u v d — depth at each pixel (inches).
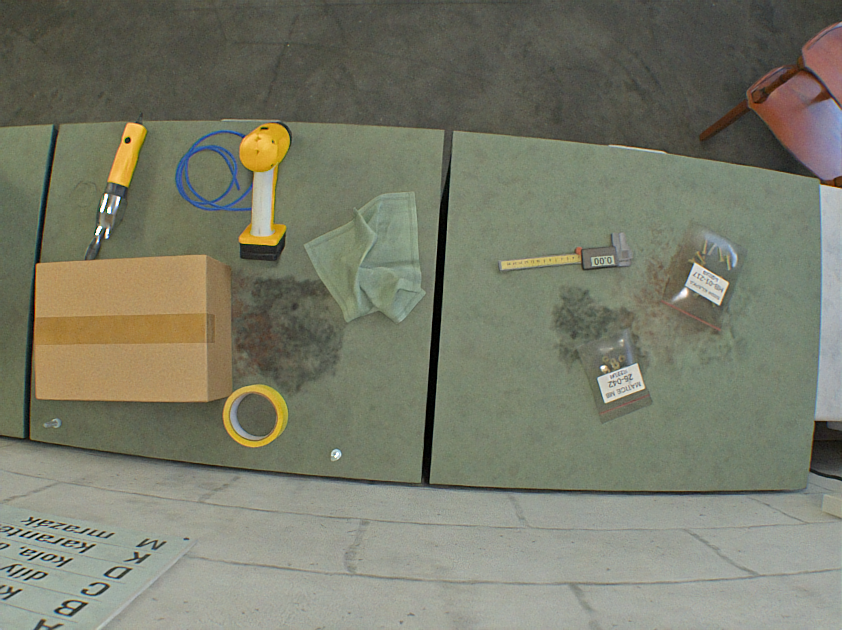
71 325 41.23
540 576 28.59
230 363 46.91
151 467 45.66
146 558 25.92
